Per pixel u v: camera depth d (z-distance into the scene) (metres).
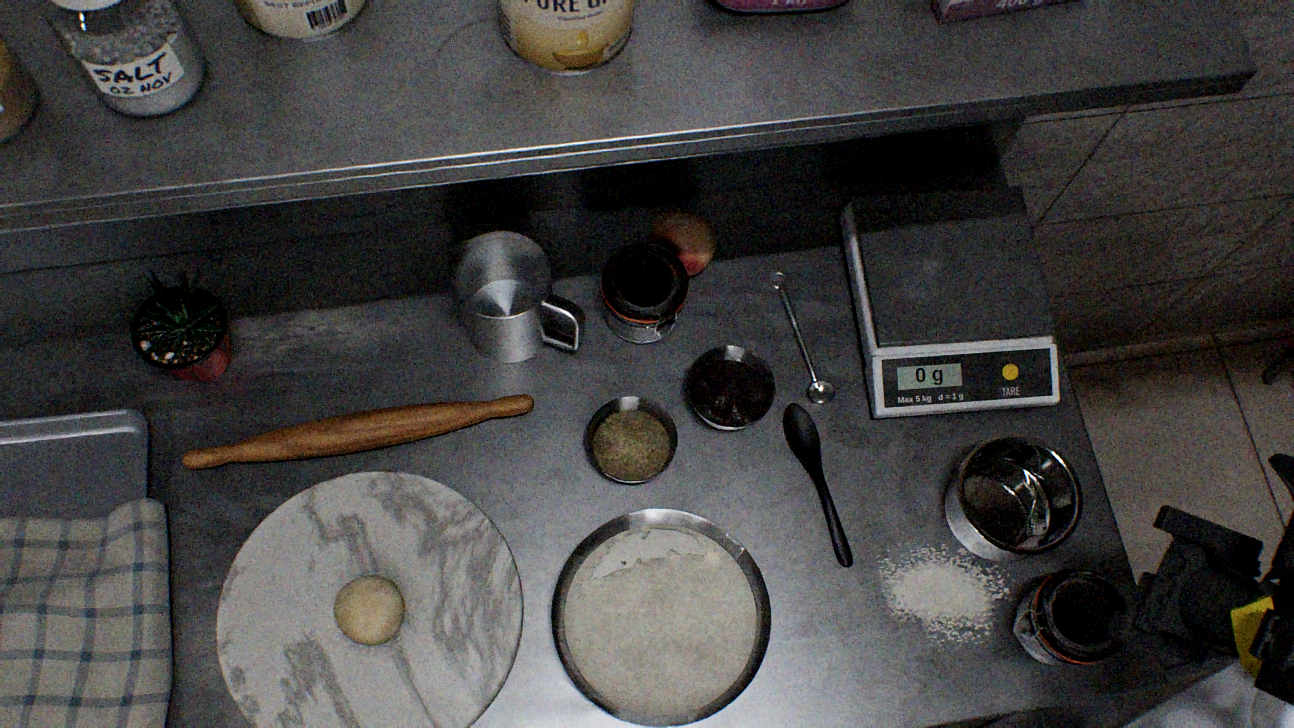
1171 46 0.877
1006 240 1.328
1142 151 1.572
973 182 1.433
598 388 1.300
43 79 0.798
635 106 0.824
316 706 1.121
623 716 1.139
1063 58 0.866
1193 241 1.910
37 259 1.283
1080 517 1.208
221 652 1.133
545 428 1.278
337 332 1.302
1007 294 1.302
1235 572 0.896
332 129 0.800
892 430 1.306
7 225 0.783
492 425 1.275
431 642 1.150
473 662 1.146
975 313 1.291
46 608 1.125
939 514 1.274
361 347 1.298
